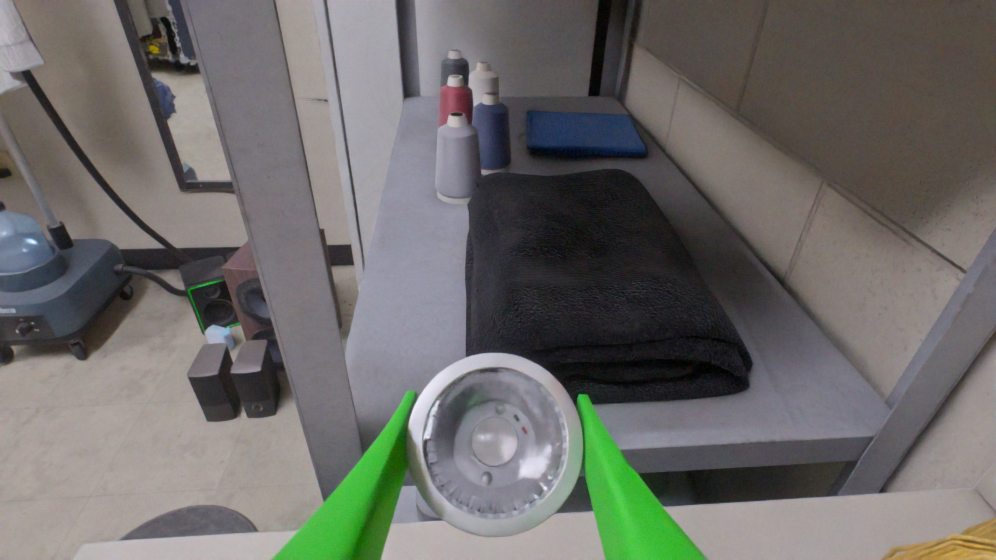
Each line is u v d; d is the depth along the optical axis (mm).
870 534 335
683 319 424
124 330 1840
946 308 384
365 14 1125
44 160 1867
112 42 1674
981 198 374
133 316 1903
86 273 1701
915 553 151
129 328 1849
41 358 1719
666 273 472
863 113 480
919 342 427
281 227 267
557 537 329
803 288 569
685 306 434
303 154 247
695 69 809
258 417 1534
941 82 402
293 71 1766
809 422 422
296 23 1686
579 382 441
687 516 342
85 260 1754
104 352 1748
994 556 134
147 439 1470
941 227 405
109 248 1820
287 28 1692
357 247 1448
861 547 328
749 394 445
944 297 404
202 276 1756
